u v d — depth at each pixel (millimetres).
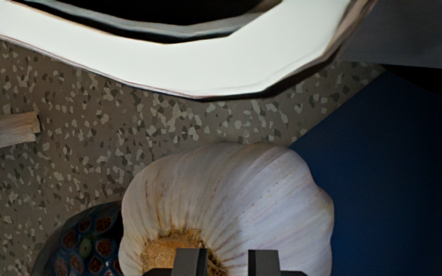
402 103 291
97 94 372
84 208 385
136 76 77
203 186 254
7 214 415
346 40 66
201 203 252
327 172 311
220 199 248
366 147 300
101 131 374
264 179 246
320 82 311
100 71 79
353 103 301
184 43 73
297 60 67
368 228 304
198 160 260
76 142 383
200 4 83
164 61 75
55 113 388
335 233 312
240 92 71
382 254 302
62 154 389
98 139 375
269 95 70
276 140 324
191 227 254
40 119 394
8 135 382
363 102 299
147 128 359
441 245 290
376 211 302
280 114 322
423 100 287
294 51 67
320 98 312
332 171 309
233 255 248
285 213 247
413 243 295
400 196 296
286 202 247
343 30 65
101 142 375
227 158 255
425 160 289
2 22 86
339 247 312
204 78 73
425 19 130
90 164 380
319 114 313
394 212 298
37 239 405
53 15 83
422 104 287
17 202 410
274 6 72
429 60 172
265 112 326
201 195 253
